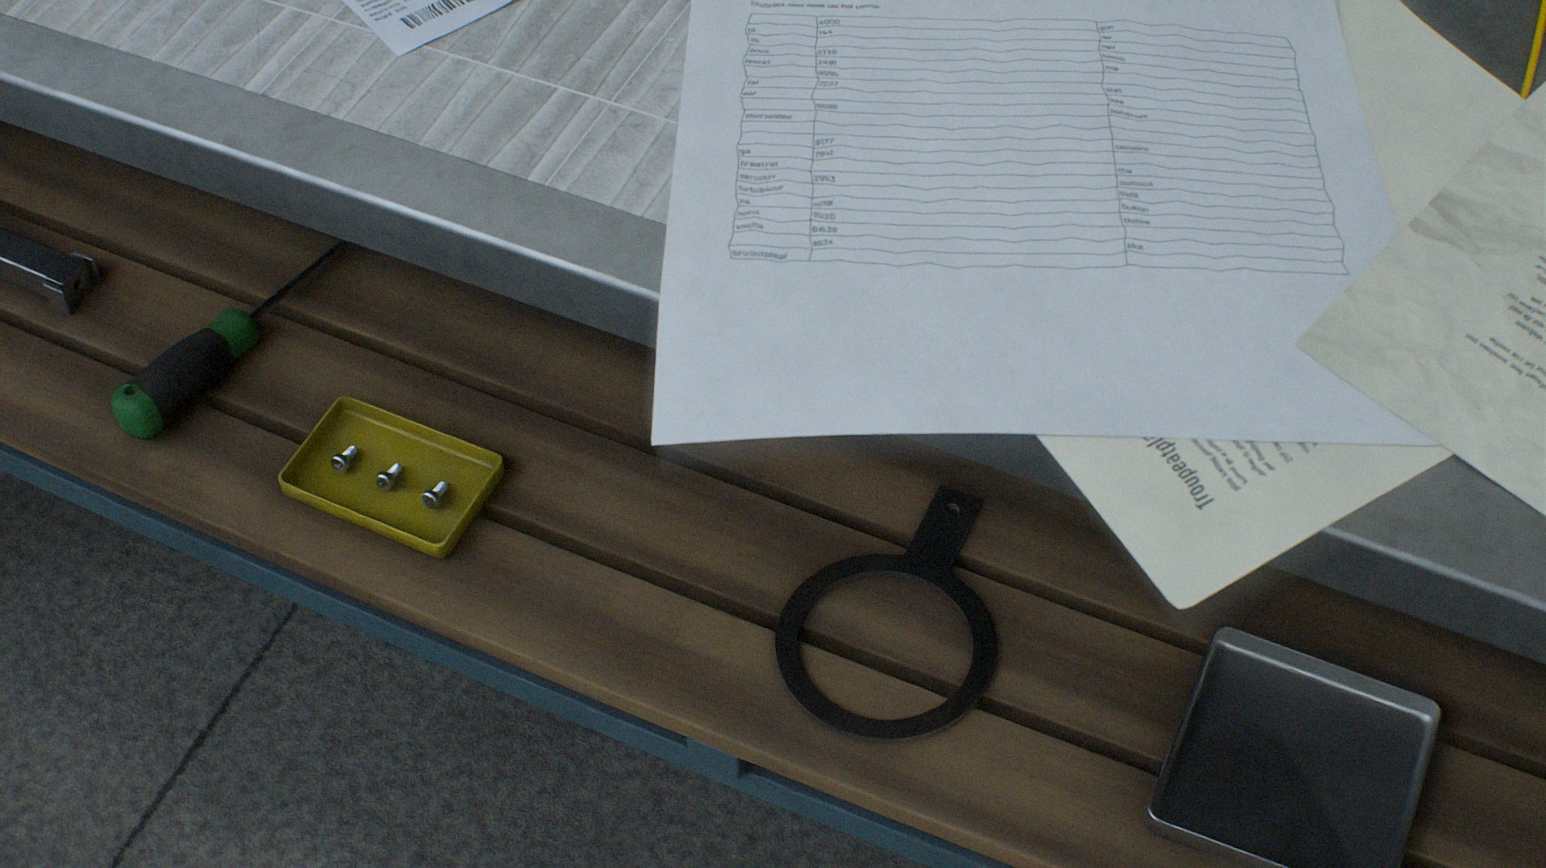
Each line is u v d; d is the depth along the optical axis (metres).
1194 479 0.610
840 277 0.664
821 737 0.935
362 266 1.139
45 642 1.500
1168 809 0.907
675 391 0.642
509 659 0.974
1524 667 0.960
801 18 0.756
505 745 1.449
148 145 0.727
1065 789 0.916
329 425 1.052
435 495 1.011
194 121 0.719
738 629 0.975
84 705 1.463
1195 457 0.615
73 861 1.374
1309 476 0.611
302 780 1.425
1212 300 0.656
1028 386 0.633
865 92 0.727
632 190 0.692
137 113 0.722
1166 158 0.702
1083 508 1.027
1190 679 0.957
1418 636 0.973
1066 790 0.916
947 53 0.742
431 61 0.739
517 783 1.428
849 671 0.959
